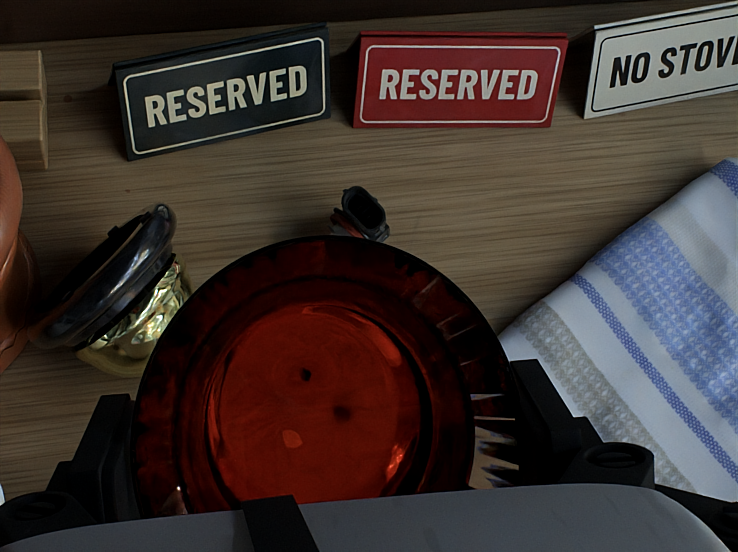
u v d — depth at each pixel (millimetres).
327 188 652
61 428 582
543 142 681
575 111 692
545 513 157
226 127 649
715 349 629
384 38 636
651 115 698
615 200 672
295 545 147
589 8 723
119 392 592
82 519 186
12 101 614
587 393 610
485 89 663
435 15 706
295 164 655
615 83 681
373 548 148
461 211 657
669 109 701
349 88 679
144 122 630
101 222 627
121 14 655
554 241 657
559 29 714
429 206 656
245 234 635
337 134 666
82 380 592
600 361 619
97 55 666
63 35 662
